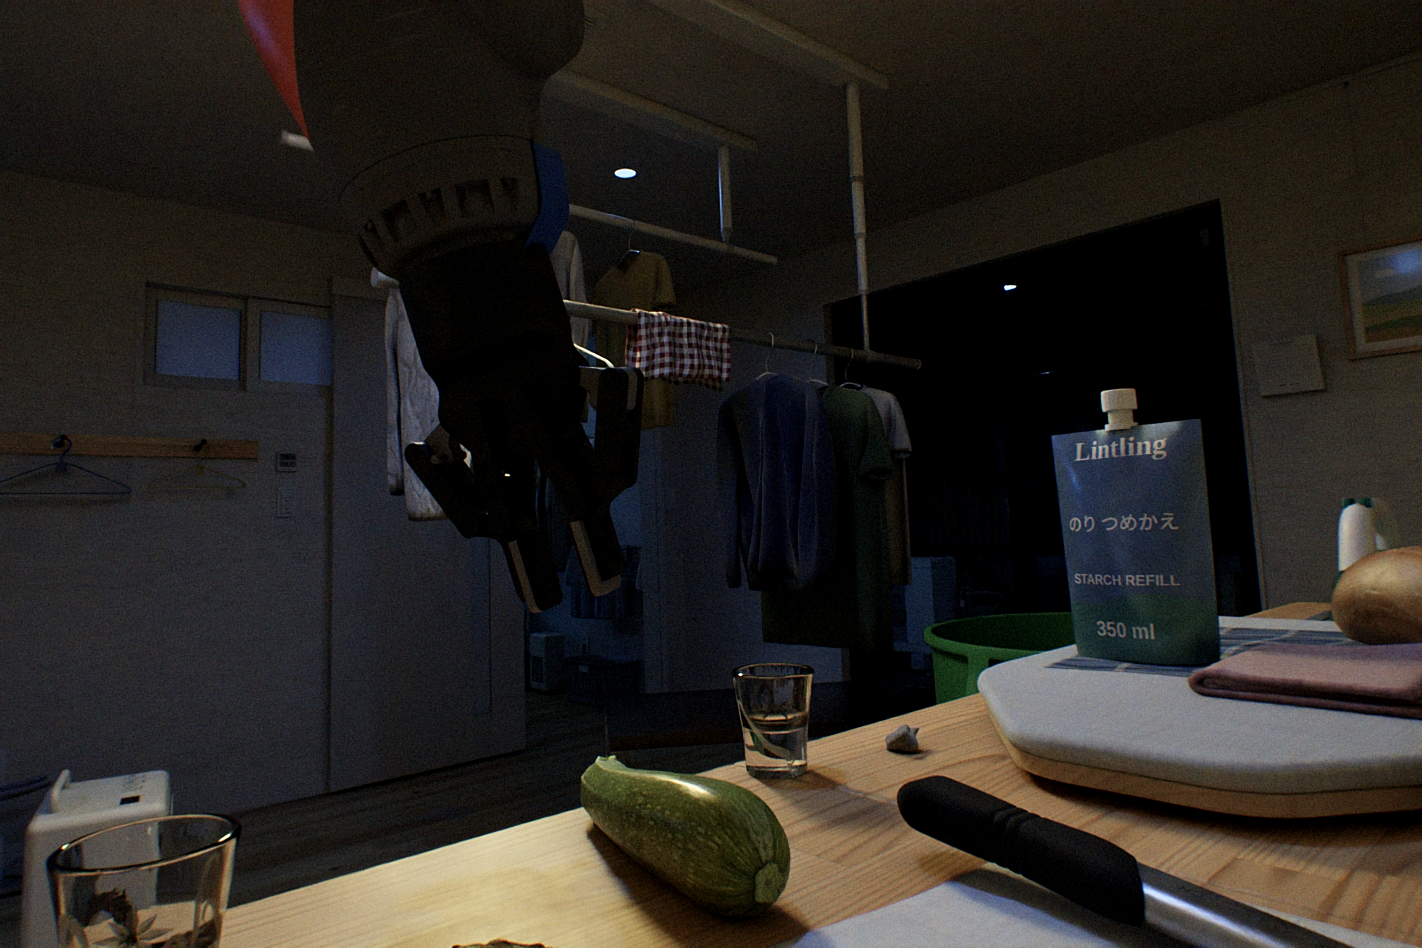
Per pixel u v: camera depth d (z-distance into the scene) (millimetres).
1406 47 2546
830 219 3824
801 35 2344
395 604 3724
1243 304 2877
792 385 2096
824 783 507
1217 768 410
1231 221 2915
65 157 2945
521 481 448
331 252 3746
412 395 2218
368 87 393
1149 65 2595
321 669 3544
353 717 3562
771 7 2234
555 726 4541
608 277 2681
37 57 2339
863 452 2155
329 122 404
